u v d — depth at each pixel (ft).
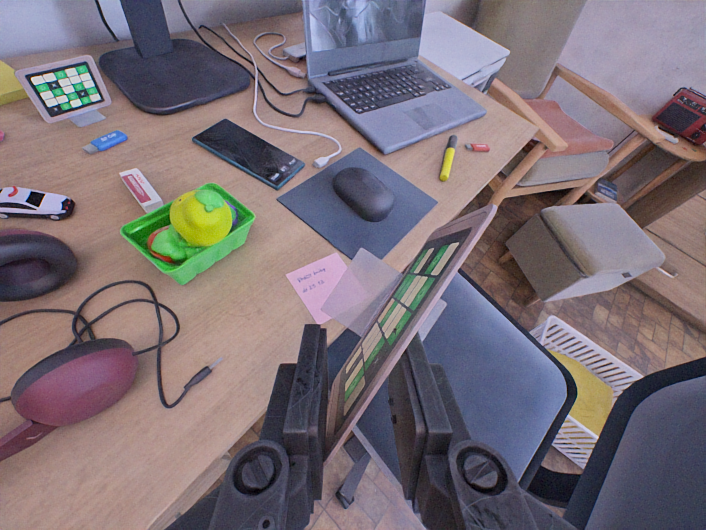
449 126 2.026
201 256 1.019
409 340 0.266
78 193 1.212
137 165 1.348
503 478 0.197
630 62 4.863
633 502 1.232
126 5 1.501
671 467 1.219
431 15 3.472
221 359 0.983
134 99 1.503
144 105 1.497
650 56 4.702
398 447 0.291
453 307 2.249
